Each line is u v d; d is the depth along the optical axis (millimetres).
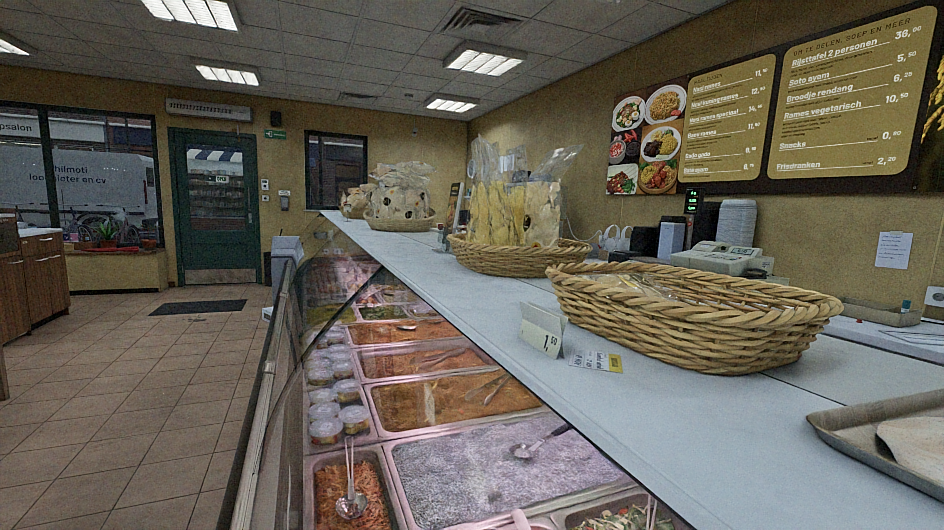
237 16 3182
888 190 2004
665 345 406
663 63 3254
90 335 3764
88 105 5167
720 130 2794
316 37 3631
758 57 2552
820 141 2257
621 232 3722
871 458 248
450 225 1246
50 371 2998
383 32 3473
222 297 5335
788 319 357
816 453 266
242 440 1183
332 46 3841
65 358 3236
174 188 5630
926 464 242
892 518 211
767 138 2519
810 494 227
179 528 1646
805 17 2336
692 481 234
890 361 446
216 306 4882
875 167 2044
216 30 3573
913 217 1941
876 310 1763
